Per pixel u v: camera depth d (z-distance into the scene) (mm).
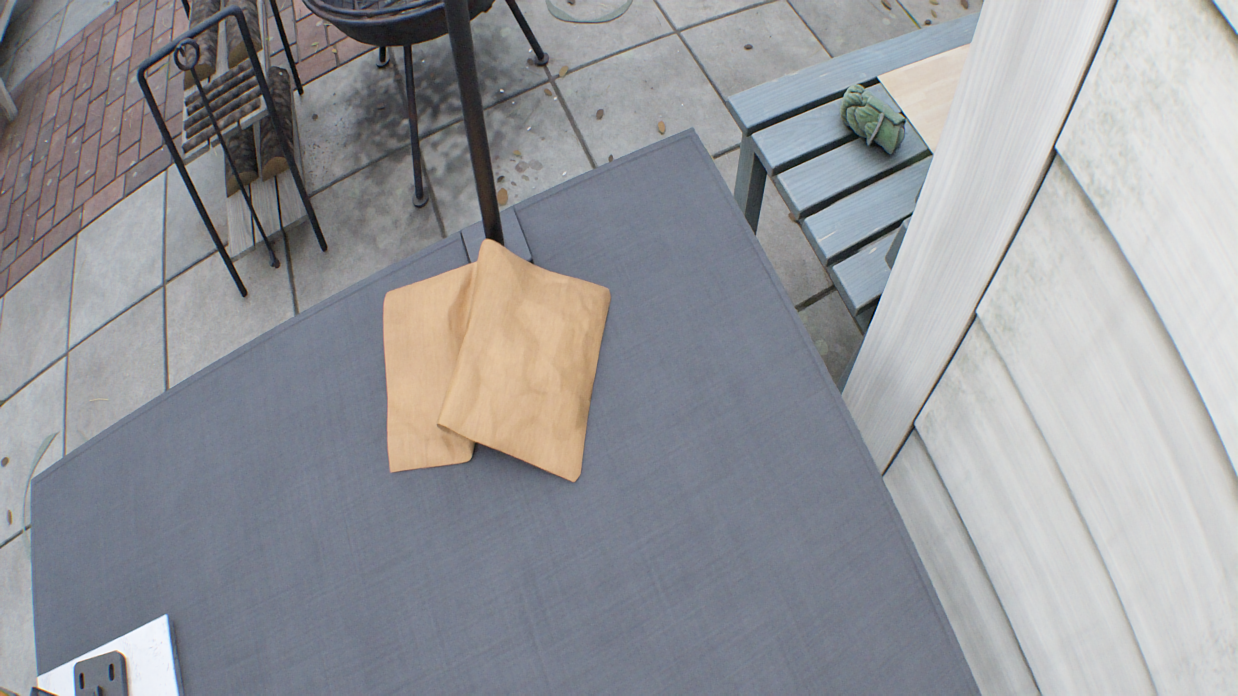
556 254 689
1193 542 401
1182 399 398
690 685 516
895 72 1230
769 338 646
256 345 650
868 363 855
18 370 1508
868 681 510
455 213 1679
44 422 1435
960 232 617
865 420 900
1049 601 611
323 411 618
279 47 2014
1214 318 345
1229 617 361
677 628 535
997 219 561
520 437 577
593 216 709
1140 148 382
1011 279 570
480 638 533
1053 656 613
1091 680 557
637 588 550
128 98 1989
